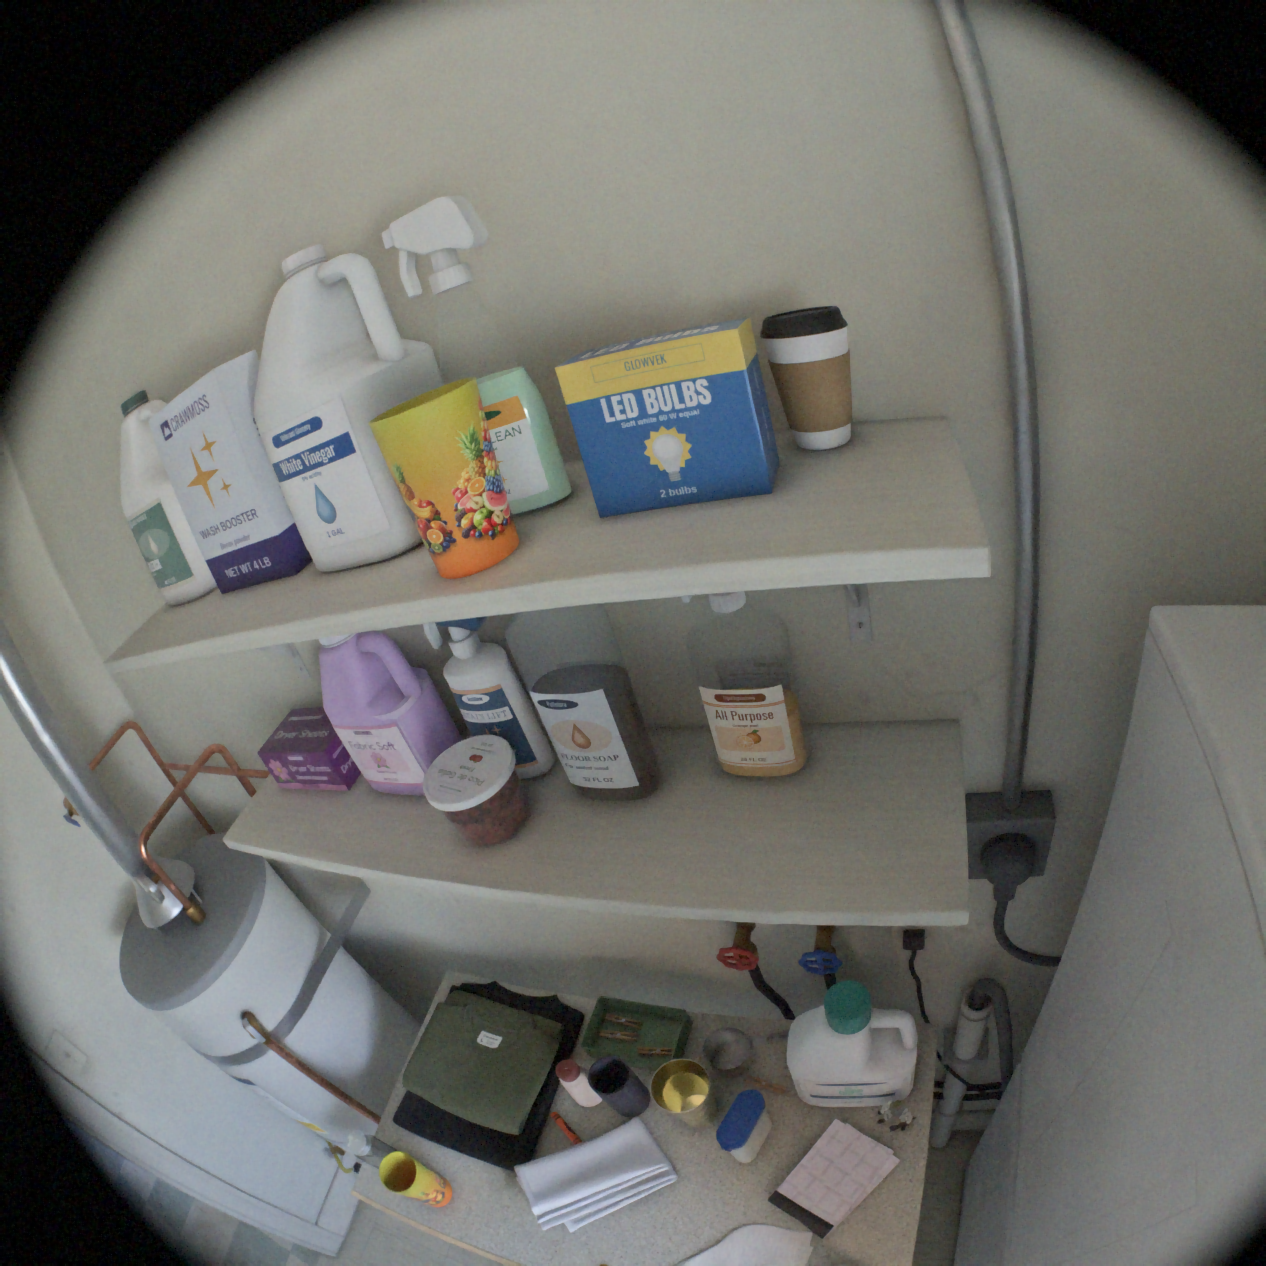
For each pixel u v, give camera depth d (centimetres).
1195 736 36.1
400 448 39.4
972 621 64.4
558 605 42.5
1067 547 56.9
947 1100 127.5
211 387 47.3
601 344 54.9
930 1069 95.5
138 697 114.5
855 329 49.8
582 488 55.0
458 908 126.3
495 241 49.6
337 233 49.8
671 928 111.4
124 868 88.7
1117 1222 33.5
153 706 114.4
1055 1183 55.0
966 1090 129.3
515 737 75.8
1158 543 53.8
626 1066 96.2
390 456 40.1
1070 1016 64.9
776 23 33.0
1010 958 98.9
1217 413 44.2
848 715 75.2
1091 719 67.9
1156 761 43.9
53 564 94.8
